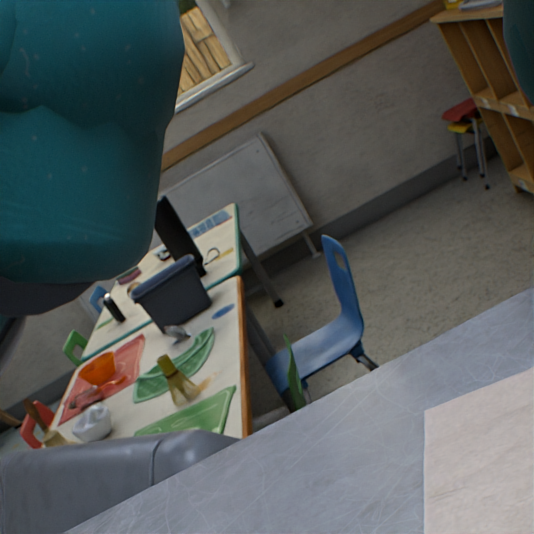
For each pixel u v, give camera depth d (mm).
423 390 355
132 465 688
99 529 421
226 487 383
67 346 2949
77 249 53
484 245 3038
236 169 3898
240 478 382
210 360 1961
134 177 56
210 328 2127
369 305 3170
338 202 4073
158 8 51
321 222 4118
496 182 3579
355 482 325
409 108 3861
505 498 261
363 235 3989
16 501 840
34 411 1947
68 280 55
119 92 51
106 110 51
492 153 3928
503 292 2617
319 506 325
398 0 3643
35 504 809
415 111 3866
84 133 51
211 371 1892
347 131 3921
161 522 389
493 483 270
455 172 3977
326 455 356
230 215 3398
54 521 780
